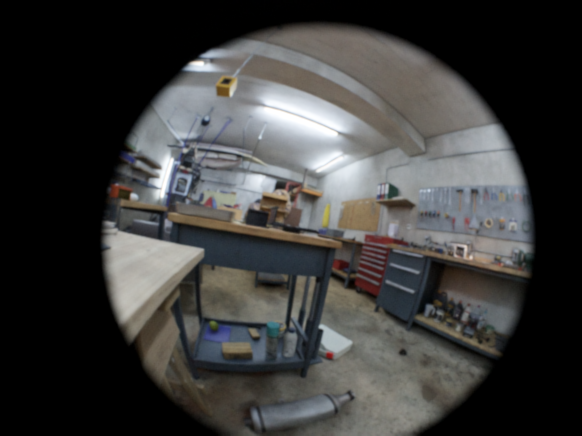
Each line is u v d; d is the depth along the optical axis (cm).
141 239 20.8
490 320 86.0
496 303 85.5
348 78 119.6
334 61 98.9
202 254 30.8
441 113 122.6
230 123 242.4
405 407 43.6
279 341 85.8
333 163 421.9
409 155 226.6
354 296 241.5
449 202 160.9
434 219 186.5
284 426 31.0
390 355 97.8
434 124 151.0
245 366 55.0
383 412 43.4
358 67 101.9
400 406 45.3
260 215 61.3
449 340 106.6
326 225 461.7
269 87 150.3
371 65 93.8
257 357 65.6
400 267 163.1
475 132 107.8
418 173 215.0
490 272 73.3
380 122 168.9
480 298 106.9
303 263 63.7
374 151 303.7
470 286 123.6
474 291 116.9
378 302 187.4
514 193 73.1
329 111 203.5
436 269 154.9
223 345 59.8
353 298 231.9
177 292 18.7
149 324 12.4
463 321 107.6
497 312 80.9
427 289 149.4
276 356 68.9
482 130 96.4
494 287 93.0
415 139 182.5
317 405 43.2
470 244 129.7
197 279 74.3
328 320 154.1
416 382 62.2
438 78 72.9
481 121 88.9
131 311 5.2
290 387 60.9
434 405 38.3
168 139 224.0
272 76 107.4
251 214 59.1
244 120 237.4
